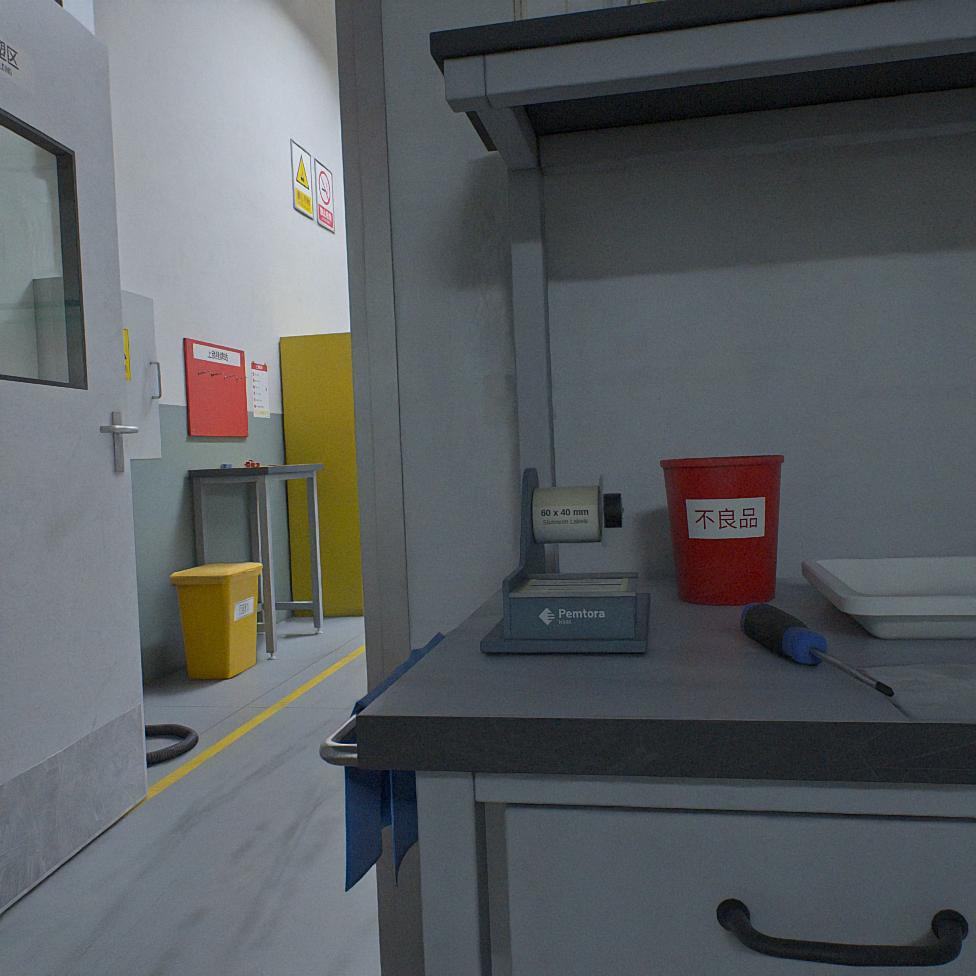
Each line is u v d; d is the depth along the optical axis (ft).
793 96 3.380
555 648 2.451
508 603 2.488
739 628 2.719
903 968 1.878
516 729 1.910
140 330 12.079
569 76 2.850
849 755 1.784
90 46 7.963
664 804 1.960
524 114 3.346
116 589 8.029
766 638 2.355
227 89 16.076
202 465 14.693
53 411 7.176
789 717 1.825
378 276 4.115
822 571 2.895
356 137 4.122
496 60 2.892
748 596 3.091
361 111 4.103
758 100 3.405
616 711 1.919
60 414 7.271
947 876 1.855
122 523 8.181
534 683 2.180
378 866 4.224
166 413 13.682
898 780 1.768
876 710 1.847
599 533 2.922
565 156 3.650
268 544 14.060
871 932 1.887
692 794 1.948
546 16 2.825
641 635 2.471
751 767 1.820
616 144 3.610
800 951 1.778
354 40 4.098
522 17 3.015
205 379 14.795
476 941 2.046
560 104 3.359
